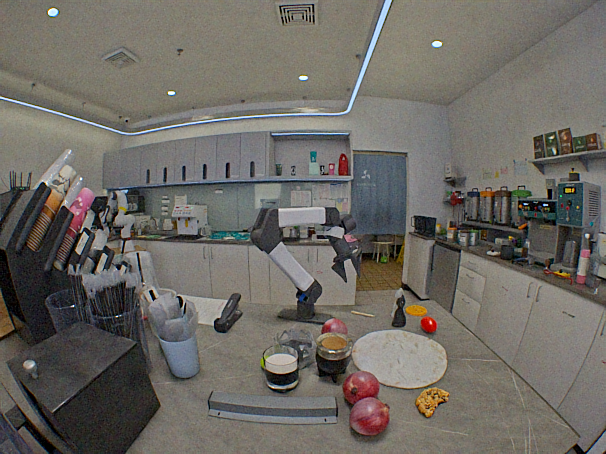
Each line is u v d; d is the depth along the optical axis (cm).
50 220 43.9
